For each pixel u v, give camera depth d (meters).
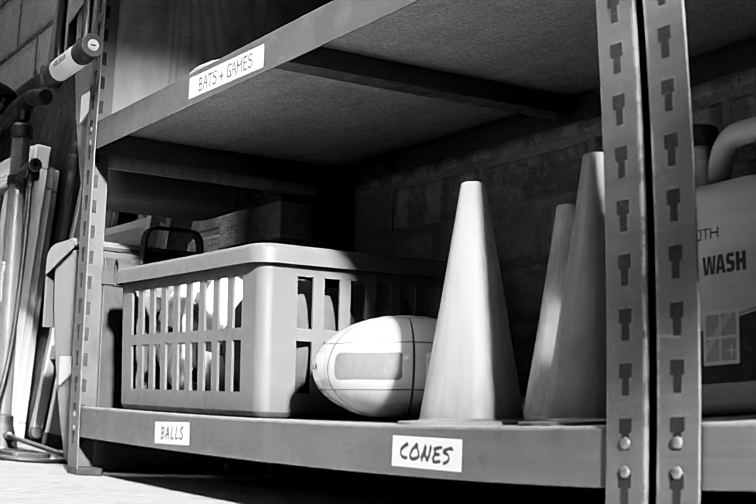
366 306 1.391
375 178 1.881
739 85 1.281
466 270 1.031
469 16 1.228
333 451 1.054
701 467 0.689
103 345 1.751
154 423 1.396
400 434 0.972
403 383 1.137
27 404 2.468
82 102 1.941
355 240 1.912
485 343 0.998
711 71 1.312
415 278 1.437
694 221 0.741
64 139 2.705
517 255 1.560
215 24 1.948
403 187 1.825
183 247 2.095
